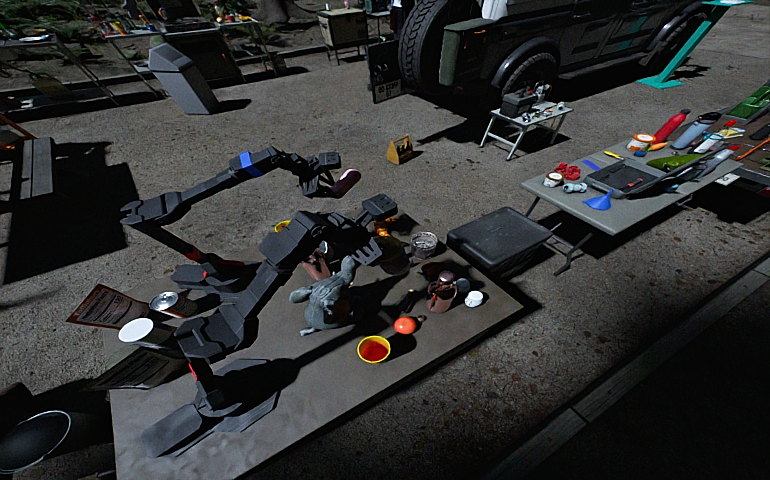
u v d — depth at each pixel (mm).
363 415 1484
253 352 830
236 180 637
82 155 3262
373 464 1351
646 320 1805
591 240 2263
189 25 3924
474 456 1364
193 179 2922
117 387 687
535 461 1271
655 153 1822
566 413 1389
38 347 1769
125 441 696
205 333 472
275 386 759
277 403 740
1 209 2133
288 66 5234
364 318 895
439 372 1617
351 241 494
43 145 2602
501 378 1589
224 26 4049
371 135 3473
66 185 2884
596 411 1389
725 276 2015
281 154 673
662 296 1917
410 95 4261
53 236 2406
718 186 2678
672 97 3990
